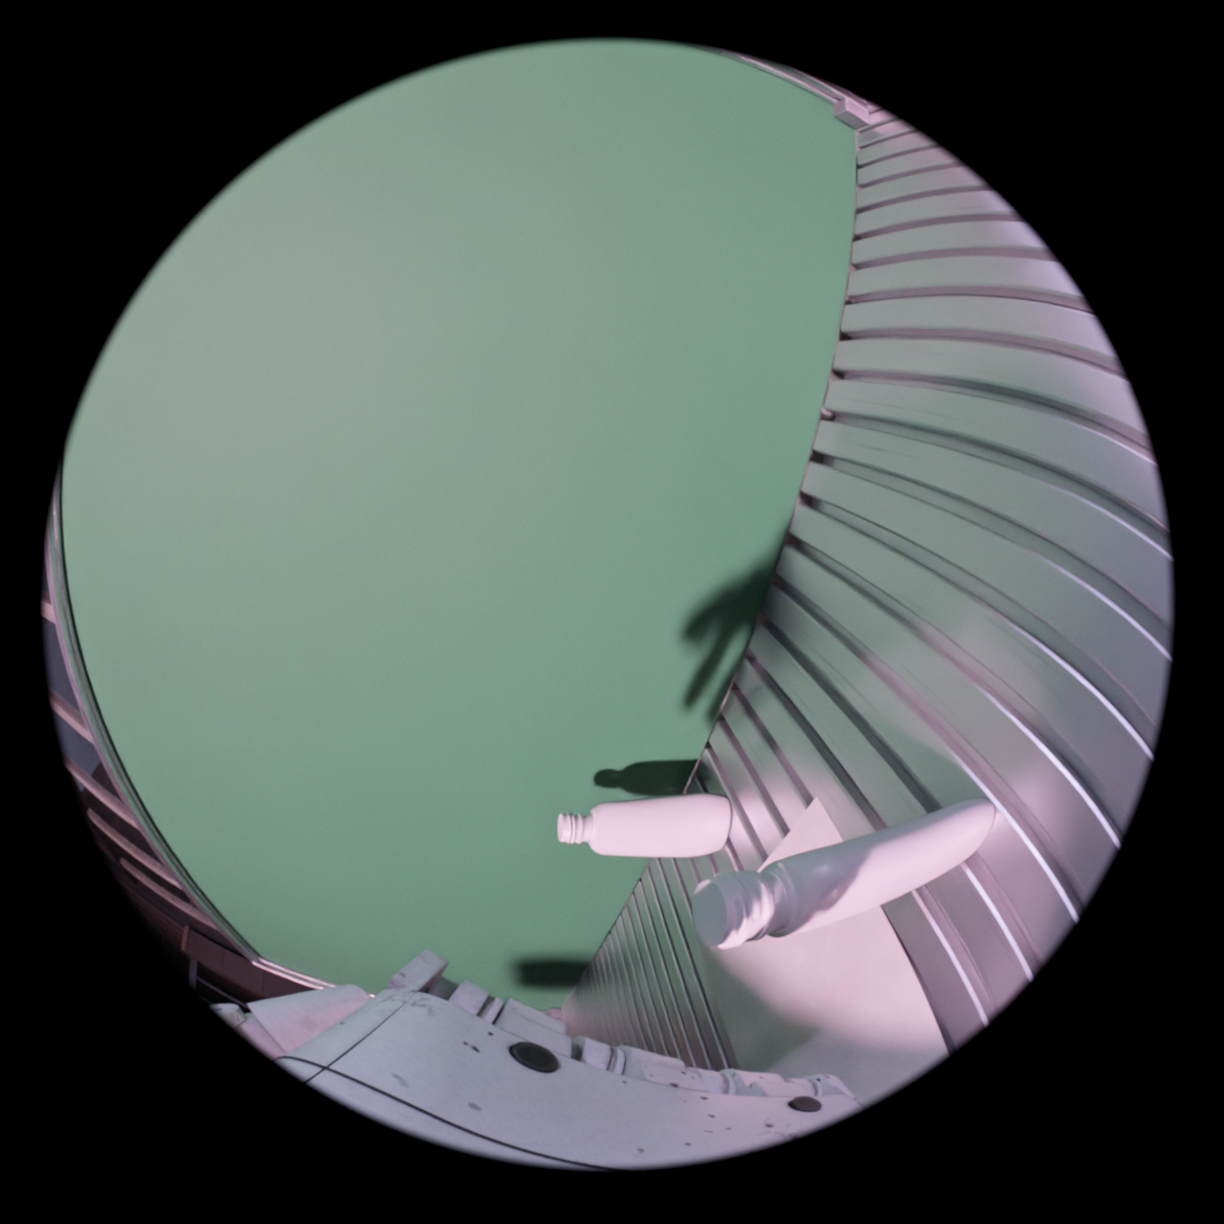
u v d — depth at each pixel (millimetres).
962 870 129
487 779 372
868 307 225
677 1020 312
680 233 218
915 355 192
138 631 246
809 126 166
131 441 181
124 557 217
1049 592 118
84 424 139
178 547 234
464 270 210
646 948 423
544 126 163
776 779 289
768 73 126
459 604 301
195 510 228
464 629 310
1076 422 98
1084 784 83
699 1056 253
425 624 303
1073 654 108
